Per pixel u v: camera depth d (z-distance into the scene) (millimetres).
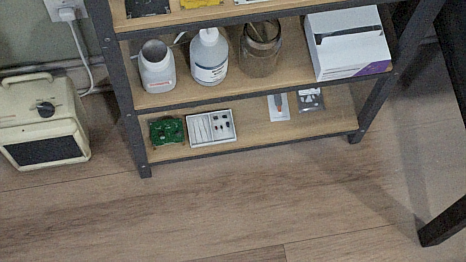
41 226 1550
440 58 1744
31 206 1564
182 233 1560
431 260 1566
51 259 1526
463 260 1570
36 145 1455
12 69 1521
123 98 1162
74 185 1586
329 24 1227
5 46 1437
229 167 1619
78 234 1548
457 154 1658
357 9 1240
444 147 1662
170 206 1580
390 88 1350
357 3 1006
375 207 1603
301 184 1613
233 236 1563
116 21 950
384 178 1628
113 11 955
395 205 1607
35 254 1528
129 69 1232
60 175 1592
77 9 1348
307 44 1267
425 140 1666
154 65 1141
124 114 1226
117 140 1628
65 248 1536
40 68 1534
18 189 1576
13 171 1590
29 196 1572
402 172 1635
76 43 1441
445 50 1275
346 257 1559
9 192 1573
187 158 1516
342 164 1635
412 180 1630
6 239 1536
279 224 1578
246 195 1597
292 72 1246
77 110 1472
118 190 1587
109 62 1033
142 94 1217
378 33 1215
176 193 1591
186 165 1615
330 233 1576
